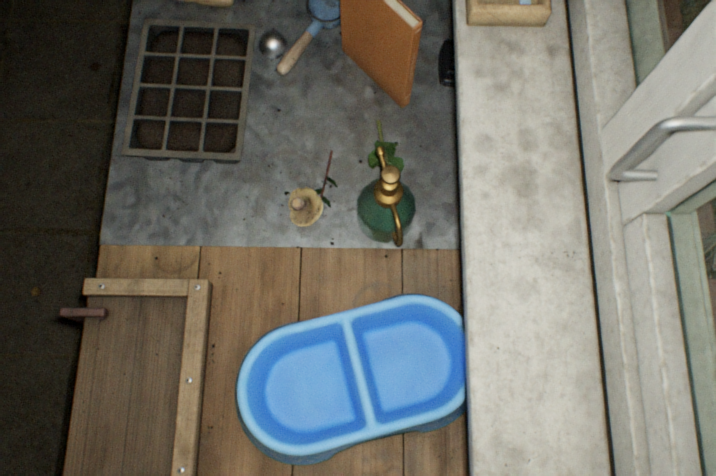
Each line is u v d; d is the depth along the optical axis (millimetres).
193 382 805
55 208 1808
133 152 870
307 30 950
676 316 483
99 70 1940
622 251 543
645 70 595
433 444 814
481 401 551
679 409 463
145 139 882
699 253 531
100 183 1833
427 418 746
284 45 951
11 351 1688
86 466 791
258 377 798
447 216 904
